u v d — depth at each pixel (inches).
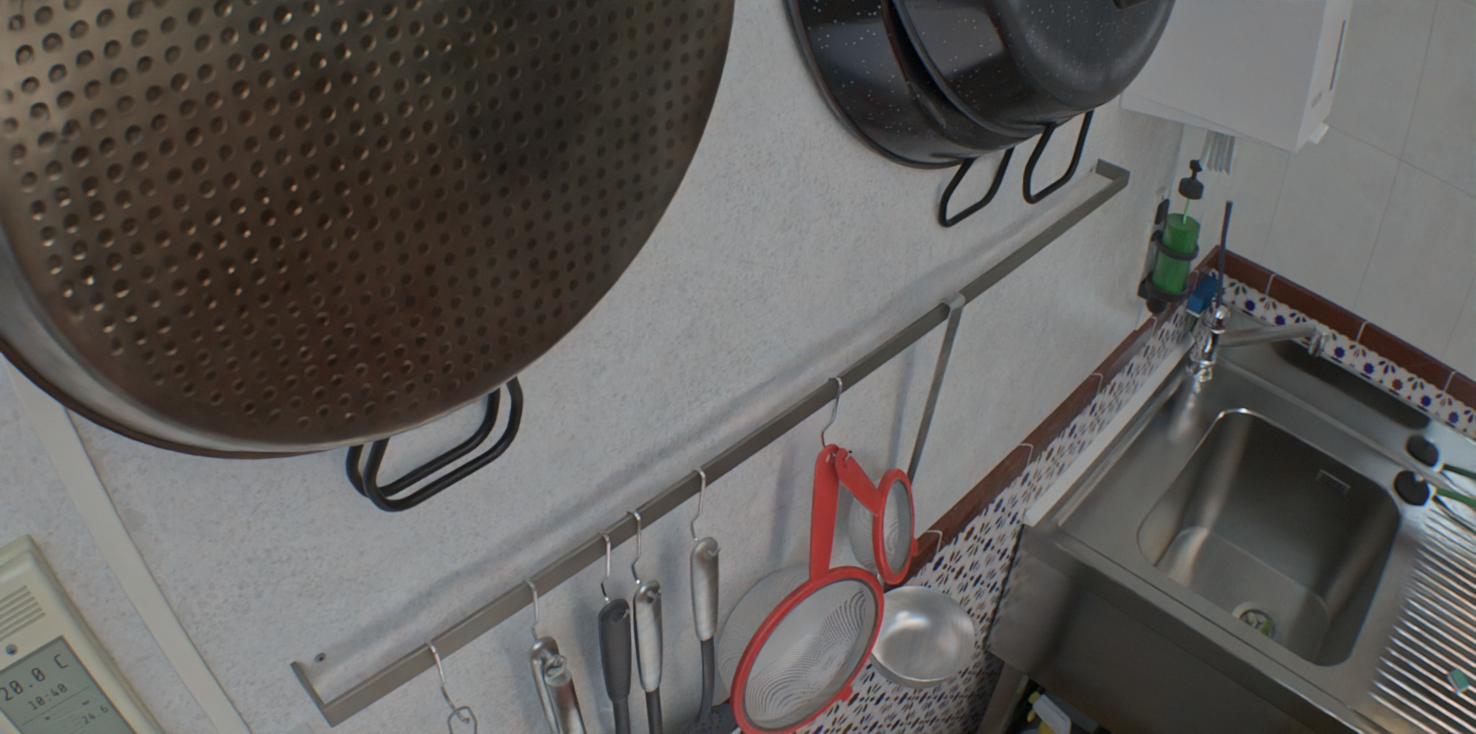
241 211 11.09
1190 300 59.55
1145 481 53.57
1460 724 35.85
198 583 16.20
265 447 12.99
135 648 15.59
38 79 8.35
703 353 24.14
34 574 12.75
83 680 14.10
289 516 17.22
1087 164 36.91
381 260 13.02
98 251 9.83
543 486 22.09
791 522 31.53
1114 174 37.20
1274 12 29.29
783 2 20.54
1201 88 33.31
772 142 22.42
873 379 31.14
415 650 19.13
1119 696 50.20
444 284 14.02
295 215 11.70
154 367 11.07
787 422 25.30
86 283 9.87
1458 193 44.00
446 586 21.21
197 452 13.67
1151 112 35.78
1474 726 35.45
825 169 24.34
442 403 15.05
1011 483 46.42
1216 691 44.15
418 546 20.05
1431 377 49.69
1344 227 51.93
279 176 11.27
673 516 26.43
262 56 10.33
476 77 12.72
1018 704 66.21
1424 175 45.62
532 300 15.44
